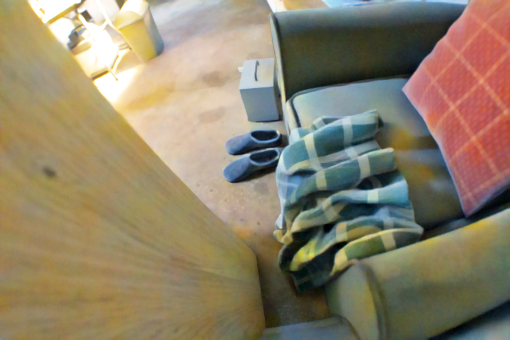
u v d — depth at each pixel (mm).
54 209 116
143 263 198
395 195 366
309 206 509
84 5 2475
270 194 968
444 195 403
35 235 98
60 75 132
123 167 201
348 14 488
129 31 1493
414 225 347
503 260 185
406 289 195
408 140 496
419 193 418
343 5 624
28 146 103
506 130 256
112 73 1655
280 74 662
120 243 174
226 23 1818
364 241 346
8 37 86
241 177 1002
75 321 107
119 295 154
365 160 409
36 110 110
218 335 320
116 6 2607
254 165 982
